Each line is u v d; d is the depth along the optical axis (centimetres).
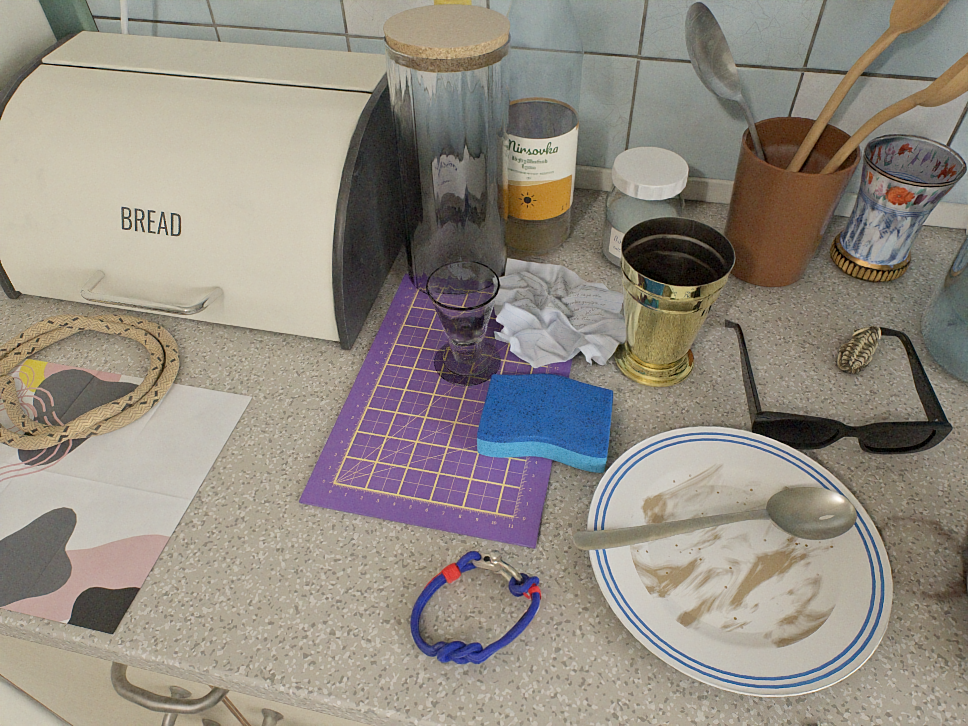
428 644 45.0
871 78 66.6
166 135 62.7
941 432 53.4
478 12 57.5
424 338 65.0
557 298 67.8
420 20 56.2
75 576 50.0
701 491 53.1
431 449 56.5
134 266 64.6
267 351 64.8
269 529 52.3
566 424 54.5
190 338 66.2
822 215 62.8
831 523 49.9
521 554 50.5
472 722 43.0
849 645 43.9
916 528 51.2
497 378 57.8
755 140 63.2
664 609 46.2
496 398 56.4
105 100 65.0
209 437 58.1
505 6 69.3
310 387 61.7
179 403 60.7
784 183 60.4
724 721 42.7
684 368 61.6
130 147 62.8
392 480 54.6
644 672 44.8
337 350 64.7
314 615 47.8
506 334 62.9
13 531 52.5
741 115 71.8
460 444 56.8
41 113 65.1
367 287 66.2
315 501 53.4
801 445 56.0
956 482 53.8
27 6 74.2
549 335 62.7
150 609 48.3
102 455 57.1
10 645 69.2
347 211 58.9
